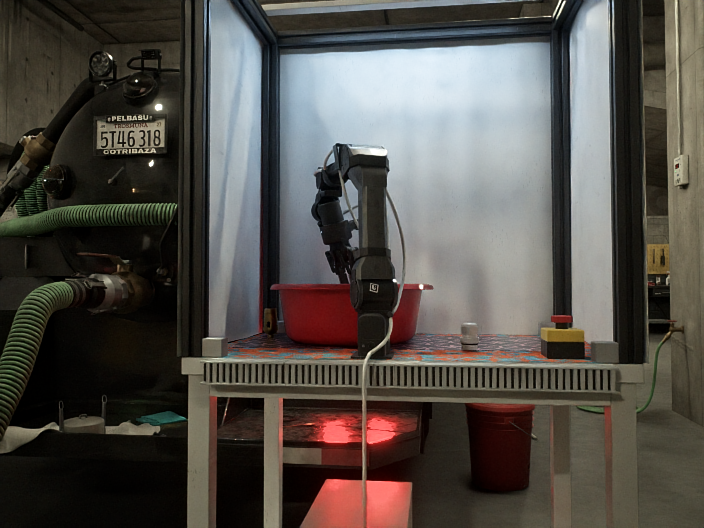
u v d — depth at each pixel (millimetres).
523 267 1695
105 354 2676
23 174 2933
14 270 2854
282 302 1459
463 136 1733
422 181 1746
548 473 2959
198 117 1194
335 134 1778
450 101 1745
